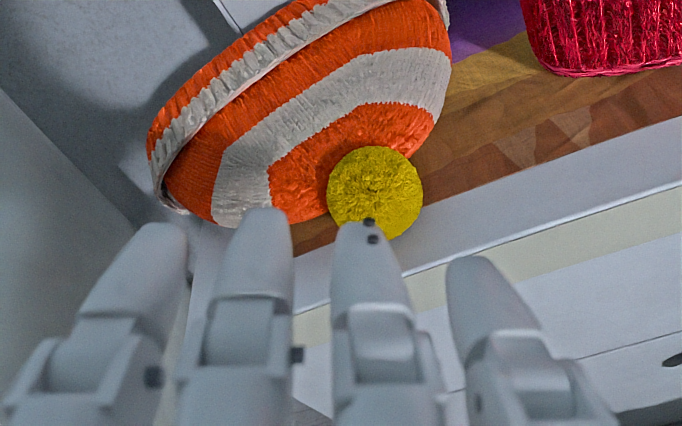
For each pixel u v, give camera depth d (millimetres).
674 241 207
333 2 235
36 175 269
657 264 224
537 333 61
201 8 529
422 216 212
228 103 242
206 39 567
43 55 541
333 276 73
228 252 74
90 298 60
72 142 674
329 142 205
